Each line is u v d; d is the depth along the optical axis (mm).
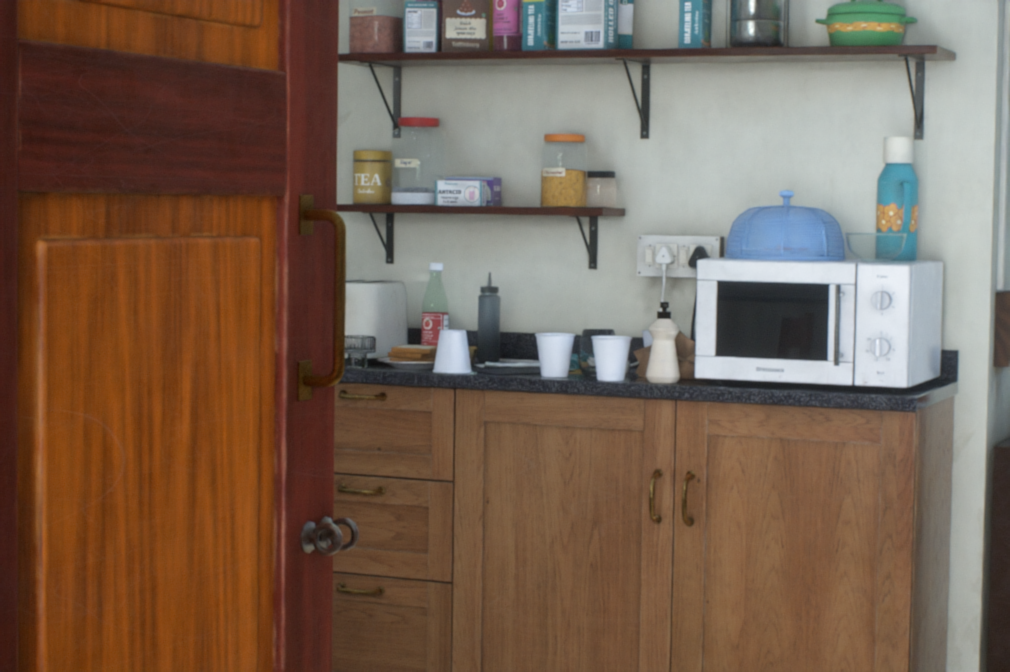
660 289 4973
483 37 4954
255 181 1815
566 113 5042
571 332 5066
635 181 4983
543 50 4821
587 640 4633
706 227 4921
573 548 4635
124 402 1651
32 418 1553
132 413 1662
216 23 1766
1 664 1512
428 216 5197
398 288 5038
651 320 4986
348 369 4787
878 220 4593
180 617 1738
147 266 1673
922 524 4419
